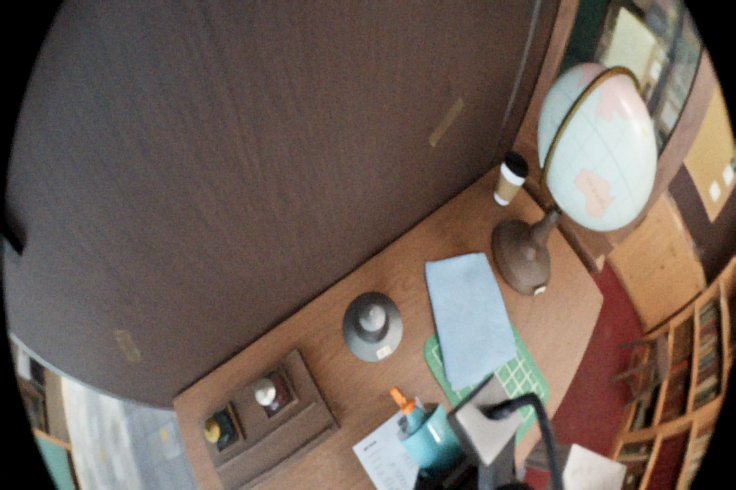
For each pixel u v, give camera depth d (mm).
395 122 261
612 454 588
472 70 271
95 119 56
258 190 206
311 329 382
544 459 349
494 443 111
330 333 379
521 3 211
